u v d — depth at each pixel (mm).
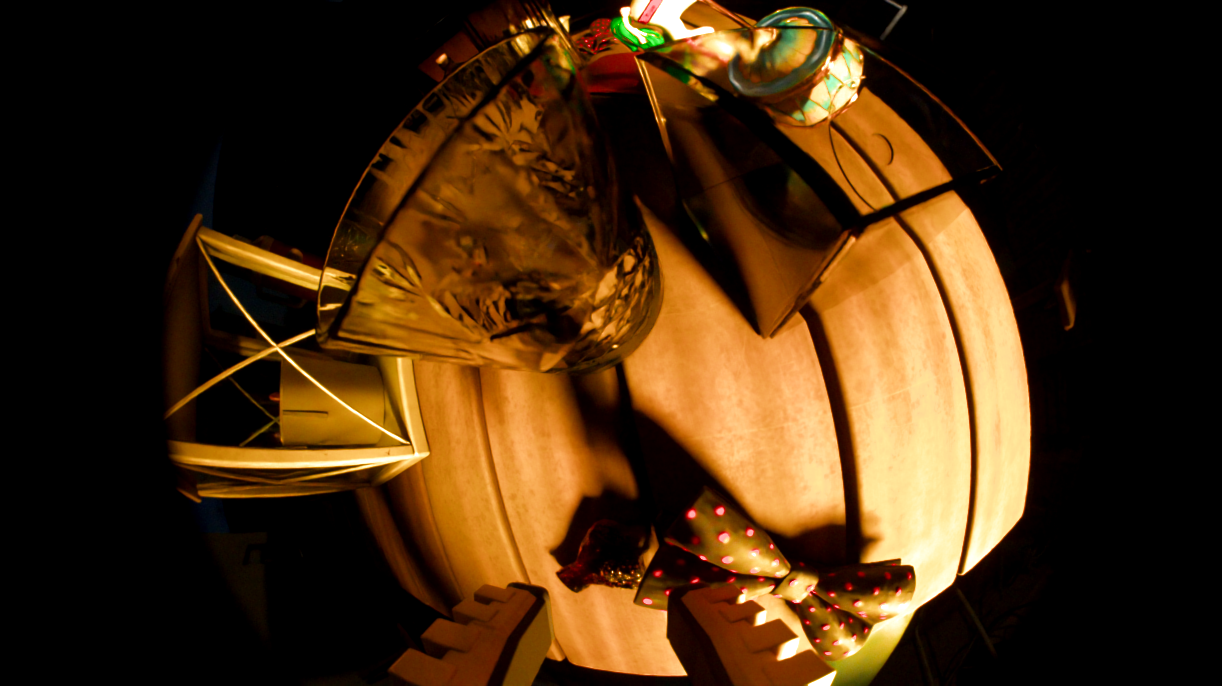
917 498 65
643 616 92
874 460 76
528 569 112
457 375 142
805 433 88
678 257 112
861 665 98
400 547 154
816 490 83
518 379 128
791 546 81
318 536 1899
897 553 62
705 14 148
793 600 65
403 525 152
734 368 100
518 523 118
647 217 120
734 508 82
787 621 72
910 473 69
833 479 81
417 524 145
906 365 77
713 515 72
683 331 107
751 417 95
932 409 69
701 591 57
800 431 89
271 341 53
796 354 93
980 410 56
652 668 84
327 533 2182
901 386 76
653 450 104
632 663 87
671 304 110
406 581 150
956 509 52
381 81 417
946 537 51
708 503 74
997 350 53
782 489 87
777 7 397
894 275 82
